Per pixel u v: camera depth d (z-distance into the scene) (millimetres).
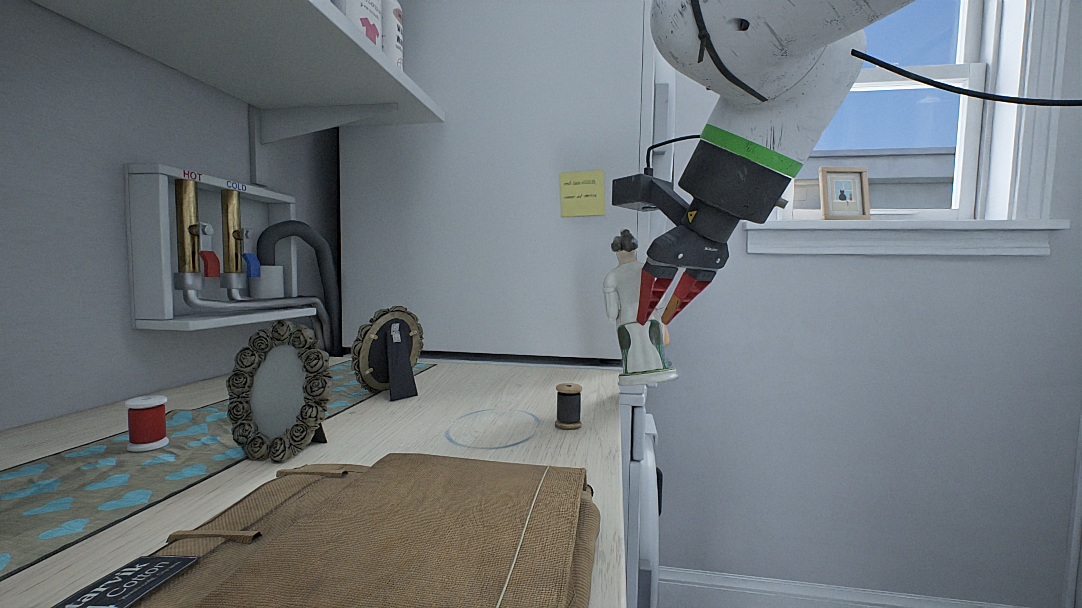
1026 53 1227
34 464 373
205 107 669
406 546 184
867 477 1362
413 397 595
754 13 304
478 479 246
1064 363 1262
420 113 762
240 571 170
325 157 946
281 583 162
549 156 803
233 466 377
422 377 710
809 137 426
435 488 233
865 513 1370
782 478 1401
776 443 1397
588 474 373
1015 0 1253
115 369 558
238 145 729
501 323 837
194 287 599
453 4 811
